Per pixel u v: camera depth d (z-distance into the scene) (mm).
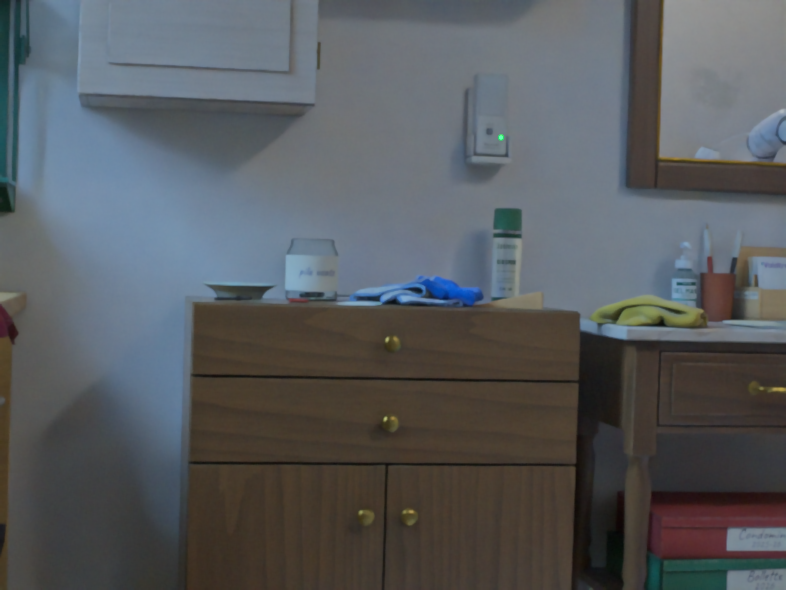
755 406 2293
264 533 2205
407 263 2536
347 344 2219
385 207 2526
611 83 2591
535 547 2280
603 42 2587
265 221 2490
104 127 2438
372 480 2231
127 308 2454
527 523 2277
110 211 2444
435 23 2532
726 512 2371
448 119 2541
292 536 2212
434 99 2536
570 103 2579
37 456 2434
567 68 2576
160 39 2263
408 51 2525
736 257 2570
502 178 2561
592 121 2587
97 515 2455
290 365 2204
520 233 2473
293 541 2213
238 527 2197
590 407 2467
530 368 2270
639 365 2261
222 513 2193
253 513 2201
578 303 2592
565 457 2284
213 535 2191
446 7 2535
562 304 2587
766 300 2517
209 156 2471
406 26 2524
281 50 2296
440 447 2249
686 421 2277
